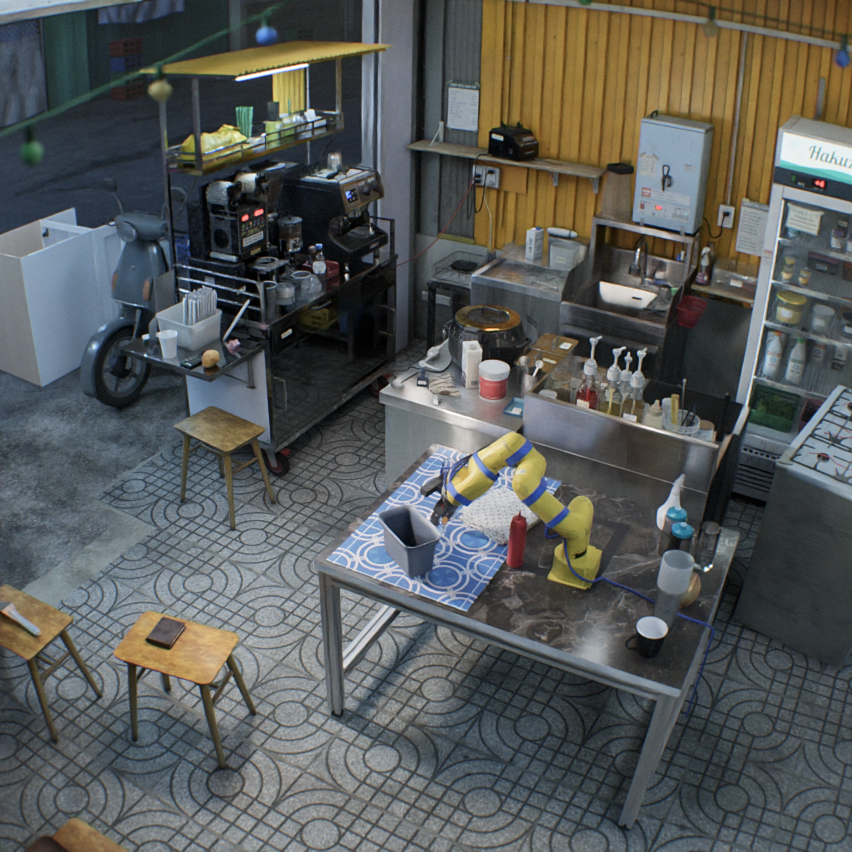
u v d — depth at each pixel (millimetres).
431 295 5376
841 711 3153
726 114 4362
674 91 4471
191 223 4093
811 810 2745
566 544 2683
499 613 2629
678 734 3111
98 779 2855
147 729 3084
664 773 2951
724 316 4892
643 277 4887
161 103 3783
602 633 2552
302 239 4413
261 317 4118
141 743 3022
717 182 4564
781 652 3471
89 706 3157
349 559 2834
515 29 4754
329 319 4488
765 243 3830
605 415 3181
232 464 4668
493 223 5388
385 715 3209
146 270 4924
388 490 3180
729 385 5060
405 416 3634
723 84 4312
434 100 5200
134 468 4610
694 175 4355
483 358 3692
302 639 3552
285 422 4405
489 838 2728
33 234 5636
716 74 4306
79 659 3071
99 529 4139
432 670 3419
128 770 2906
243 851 2648
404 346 5931
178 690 3269
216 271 4125
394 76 4891
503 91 4974
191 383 4494
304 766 2983
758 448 4297
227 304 4183
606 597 2692
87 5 2891
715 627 3622
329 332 4538
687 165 4350
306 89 4688
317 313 4377
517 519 2748
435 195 5502
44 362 5361
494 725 3173
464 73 5044
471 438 3514
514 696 3301
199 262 4156
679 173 4393
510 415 3443
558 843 2704
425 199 5551
